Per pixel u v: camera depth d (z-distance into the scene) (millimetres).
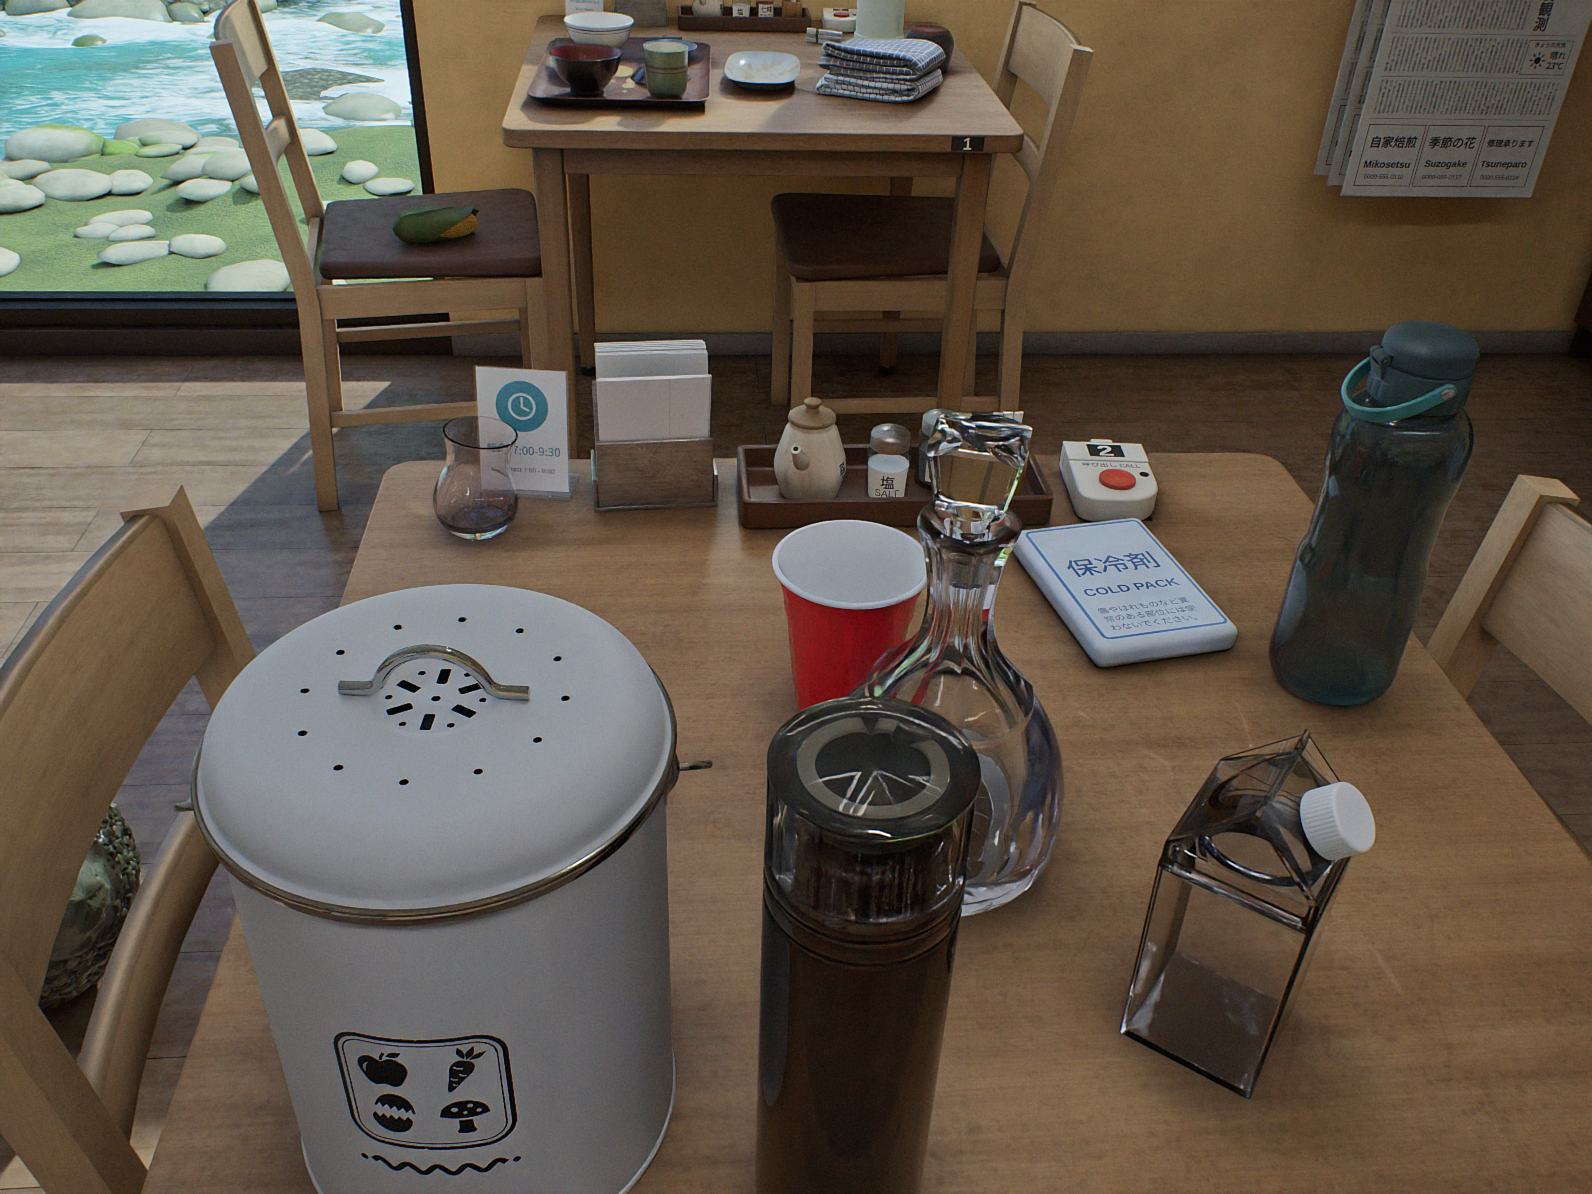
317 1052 520
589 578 1020
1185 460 1207
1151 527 1109
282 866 461
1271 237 3034
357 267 2264
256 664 530
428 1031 497
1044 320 3102
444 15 2636
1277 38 2792
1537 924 765
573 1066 538
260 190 2133
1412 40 2608
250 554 2337
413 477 1135
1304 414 2928
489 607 566
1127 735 890
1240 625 998
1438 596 2356
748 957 726
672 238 2922
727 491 1134
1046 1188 621
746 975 716
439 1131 531
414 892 457
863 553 879
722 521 1094
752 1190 615
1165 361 3131
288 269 2211
